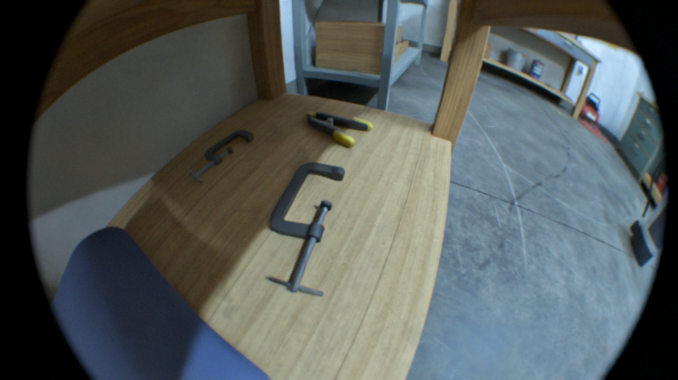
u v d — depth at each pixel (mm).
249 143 438
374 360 175
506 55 1843
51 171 109
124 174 304
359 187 354
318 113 494
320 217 291
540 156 689
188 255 245
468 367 230
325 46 731
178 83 373
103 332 75
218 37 416
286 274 244
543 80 1752
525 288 318
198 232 274
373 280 243
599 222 421
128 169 312
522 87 1739
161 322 127
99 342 64
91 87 162
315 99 607
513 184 549
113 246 170
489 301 313
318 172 365
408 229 297
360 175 374
